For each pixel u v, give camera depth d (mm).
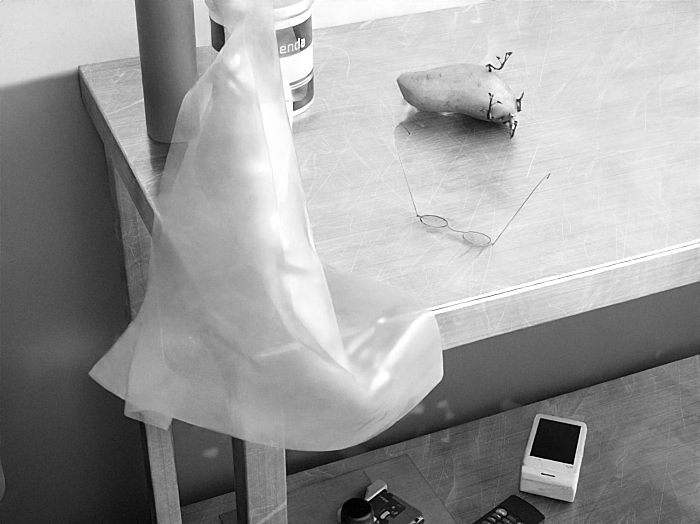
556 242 917
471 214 953
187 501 1626
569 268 885
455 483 1609
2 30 1170
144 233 1272
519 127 1091
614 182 1001
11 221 1286
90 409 1470
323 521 1540
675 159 1038
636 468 1636
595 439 1688
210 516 1552
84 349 1418
